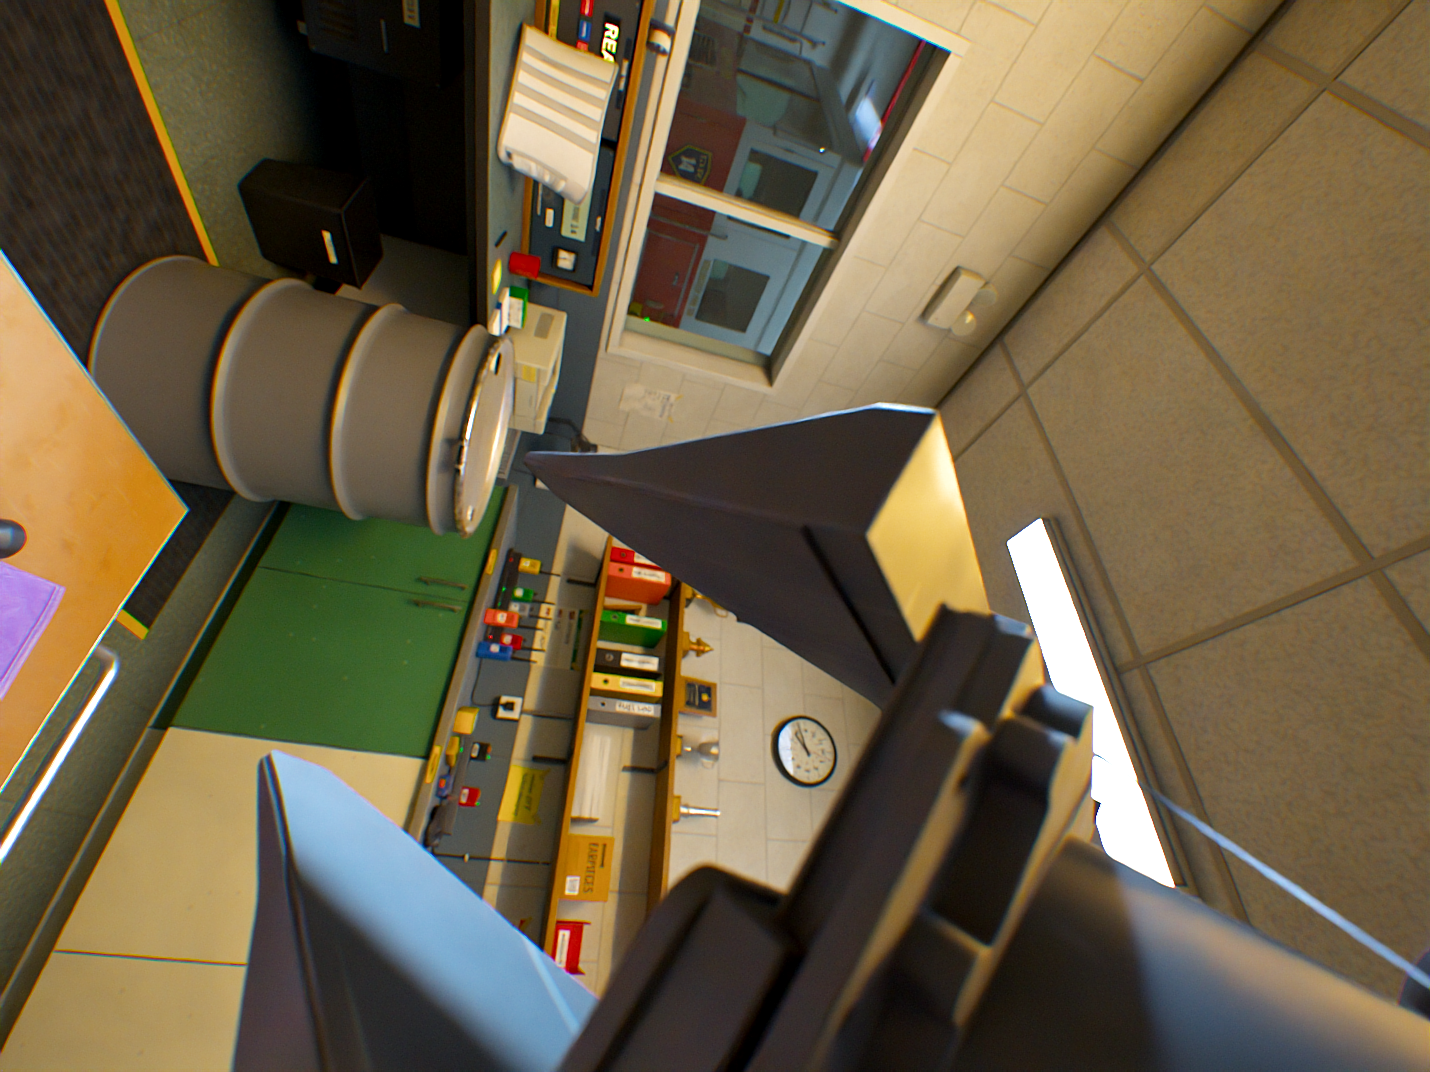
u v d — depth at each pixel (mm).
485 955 85
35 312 392
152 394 1260
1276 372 1459
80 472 460
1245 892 1292
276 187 1601
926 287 2419
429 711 1875
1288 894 1213
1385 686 1135
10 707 432
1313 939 1153
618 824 2236
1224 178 1689
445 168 2032
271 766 90
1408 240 1229
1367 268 1298
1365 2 1378
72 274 1134
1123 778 1579
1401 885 1045
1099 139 1919
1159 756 1558
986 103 1850
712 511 79
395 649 1952
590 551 2899
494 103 1346
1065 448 2110
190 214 1424
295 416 1326
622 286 2455
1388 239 1266
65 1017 1241
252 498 1510
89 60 1057
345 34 1506
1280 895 1226
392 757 1767
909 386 2875
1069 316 2215
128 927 1363
